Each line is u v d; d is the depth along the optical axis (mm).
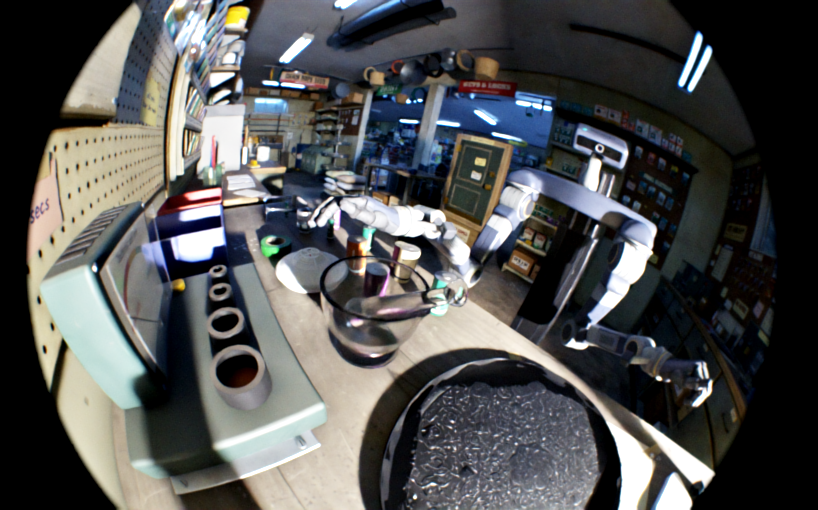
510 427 183
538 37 1227
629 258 394
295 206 653
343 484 118
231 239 402
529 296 859
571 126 1939
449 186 2699
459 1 1072
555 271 753
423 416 190
